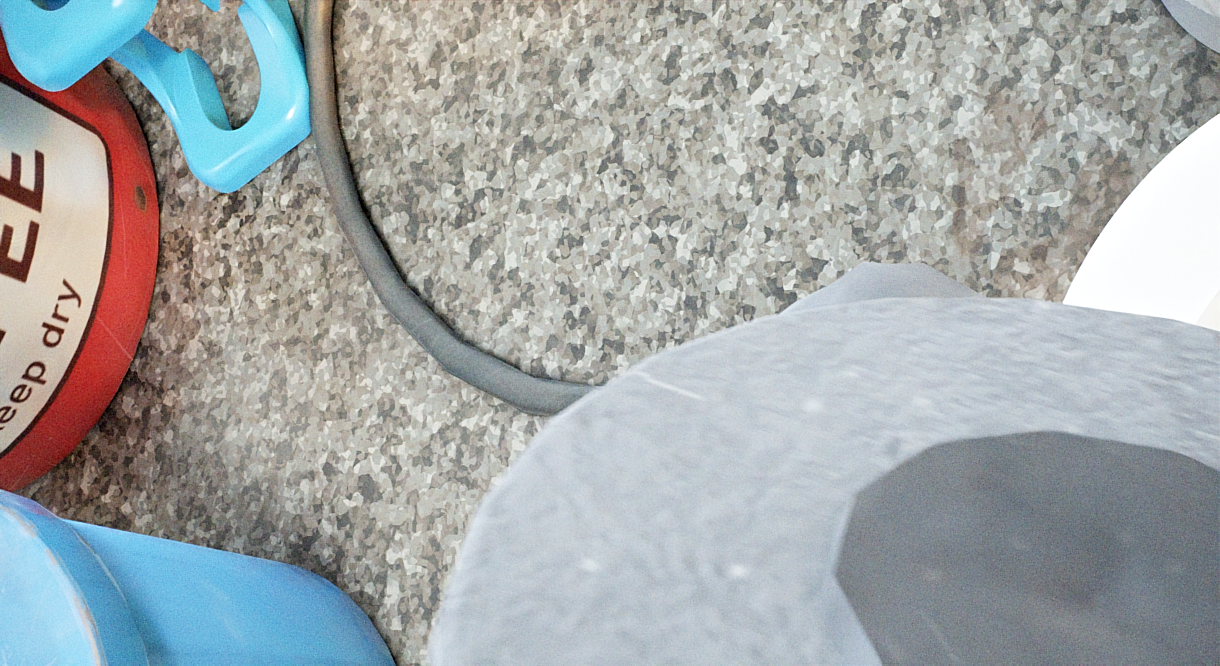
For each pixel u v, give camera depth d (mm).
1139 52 323
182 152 404
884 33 343
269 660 310
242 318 390
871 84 342
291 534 376
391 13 389
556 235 363
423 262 375
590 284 358
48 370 375
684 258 351
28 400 376
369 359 376
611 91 364
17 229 356
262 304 389
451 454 364
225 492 384
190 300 397
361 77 389
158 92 391
